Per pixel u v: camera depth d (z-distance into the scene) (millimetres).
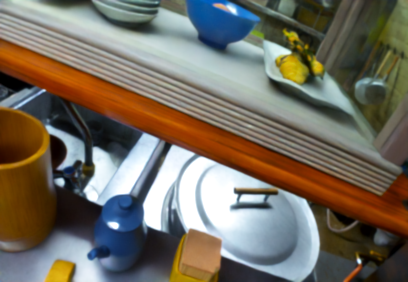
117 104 235
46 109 799
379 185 250
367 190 257
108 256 247
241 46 427
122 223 242
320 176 250
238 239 607
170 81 239
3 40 252
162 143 857
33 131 265
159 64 233
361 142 252
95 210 336
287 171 238
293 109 255
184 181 723
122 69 242
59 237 289
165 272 303
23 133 268
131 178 610
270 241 631
